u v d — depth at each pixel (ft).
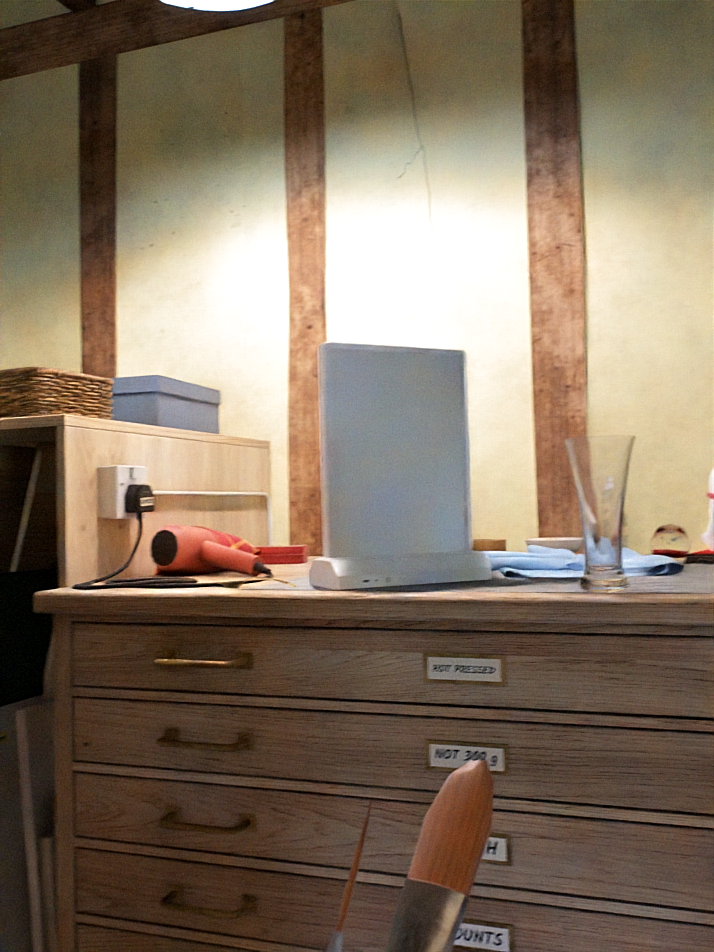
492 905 3.554
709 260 5.860
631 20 6.053
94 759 4.191
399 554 4.167
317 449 6.736
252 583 4.407
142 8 7.322
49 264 7.622
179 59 7.231
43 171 7.661
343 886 3.765
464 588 3.833
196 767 4.009
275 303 6.904
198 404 6.454
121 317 7.371
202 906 3.986
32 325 7.670
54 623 4.276
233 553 4.895
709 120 5.875
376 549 4.116
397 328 6.569
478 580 4.216
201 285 7.125
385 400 4.165
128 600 4.064
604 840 3.415
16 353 7.721
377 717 3.729
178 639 4.052
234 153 7.047
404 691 3.692
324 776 3.803
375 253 6.638
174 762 4.047
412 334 6.530
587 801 3.439
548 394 6.167
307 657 3.839
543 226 6.200
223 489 6.191
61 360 7.563
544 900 3.486
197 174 7.155
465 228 6.412
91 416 5.355
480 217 6.377
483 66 6.389
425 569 4.074
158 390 5.908
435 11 6.516
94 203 7.449
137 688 4.165
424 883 0.541
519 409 6.259
